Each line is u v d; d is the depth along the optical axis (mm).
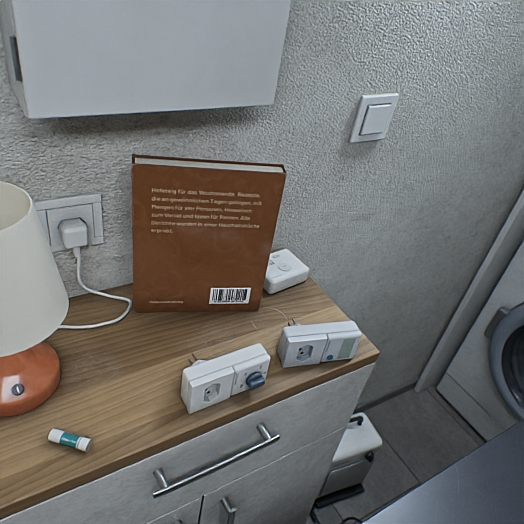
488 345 1648
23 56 475
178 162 659
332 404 842
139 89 552
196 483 753
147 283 758
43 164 652
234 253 751
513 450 761
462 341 1788
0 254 480
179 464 690
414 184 1111
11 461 581
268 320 827
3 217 572
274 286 864
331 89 824
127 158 708
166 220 692
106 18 492
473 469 724
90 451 605
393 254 1250
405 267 1322
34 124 616
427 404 1849
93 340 737
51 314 557
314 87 803
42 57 484
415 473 1621
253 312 836
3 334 518
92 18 486
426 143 1044
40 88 500
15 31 463
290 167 882
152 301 783
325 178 947
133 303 778
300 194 938
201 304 806
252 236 736
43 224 695
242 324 810
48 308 550
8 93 581
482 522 664
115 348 732
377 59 837
